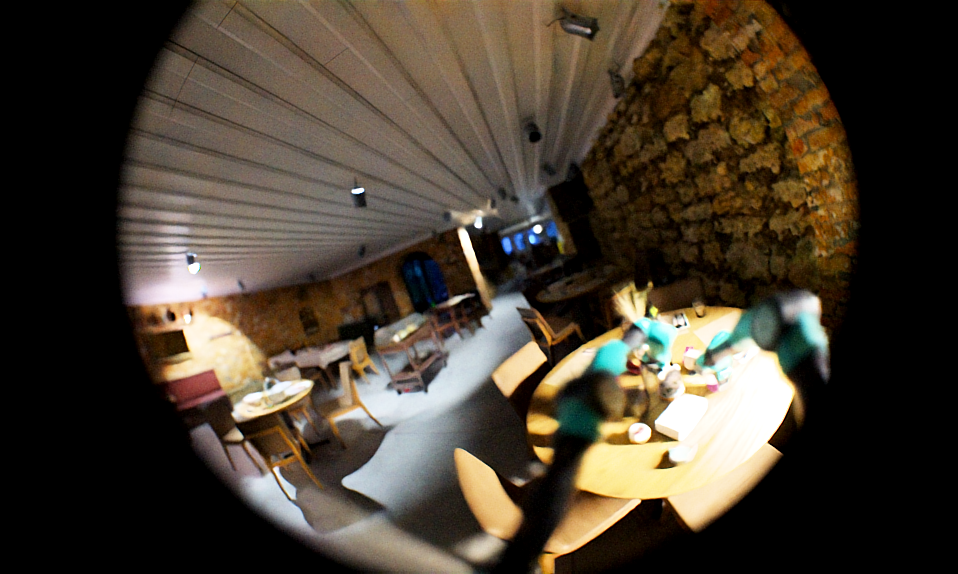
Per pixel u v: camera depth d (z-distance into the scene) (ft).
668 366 2.288
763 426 0.676
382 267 22.681
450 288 21.235
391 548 1.484
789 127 1.535
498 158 10.380
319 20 2.133
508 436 4.896
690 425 1.291
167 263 4.262
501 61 4.570
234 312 11.542
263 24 1.617
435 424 6.260
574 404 1.091
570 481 0.698
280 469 3.296
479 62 4.502
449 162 9.166
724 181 3.816
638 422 1.805
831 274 1.090
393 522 2.218
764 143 2.421
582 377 1.234
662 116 5.310
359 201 7.396
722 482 0.730
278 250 10.125
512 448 4.370
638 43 4.444
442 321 16.379
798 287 2.048
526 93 6.254
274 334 14.464
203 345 7.892
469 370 10.151
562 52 4.800
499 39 3.893
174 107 1.401
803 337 0.383
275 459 3.742
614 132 8.824
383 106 4.752
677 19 2.879
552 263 16.897
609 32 4.252
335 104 3.985
